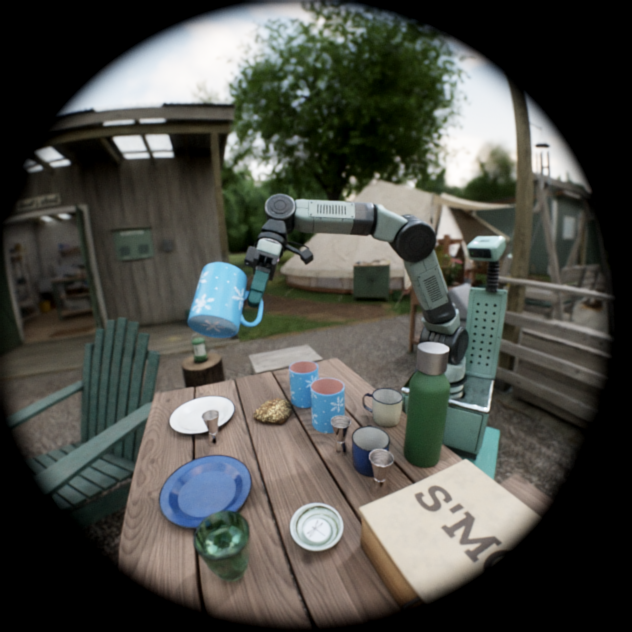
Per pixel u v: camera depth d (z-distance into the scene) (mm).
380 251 6544
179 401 939
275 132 9304
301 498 549
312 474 611
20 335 3984
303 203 628
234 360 3117
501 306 795
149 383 1283
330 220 620
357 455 591
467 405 743
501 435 1655
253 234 44639
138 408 1296
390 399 812
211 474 617
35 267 6710
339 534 443
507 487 823
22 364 3166
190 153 4357
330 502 535
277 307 5593
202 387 1032
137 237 4332
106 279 4327
